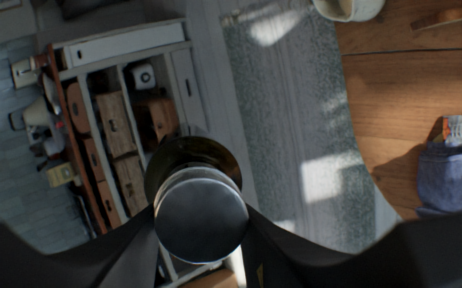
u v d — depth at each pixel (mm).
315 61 1453
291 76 1598
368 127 520
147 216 117
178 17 2196
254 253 109
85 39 1761
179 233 112
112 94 1907
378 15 438
